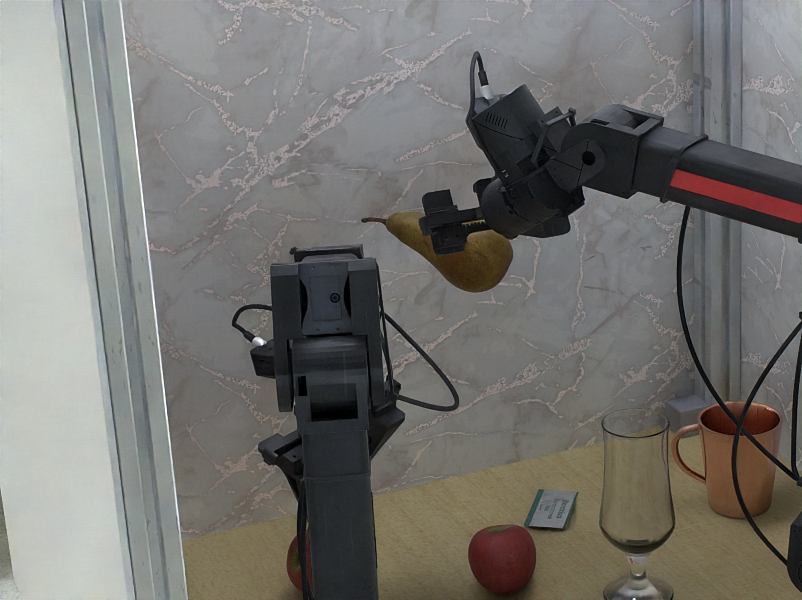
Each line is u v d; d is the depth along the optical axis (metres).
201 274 2.092
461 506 2.222
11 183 1.637
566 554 2.109
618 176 1.751
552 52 2.160
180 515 2.176
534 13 2.136
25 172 1.562
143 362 1.439
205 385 2.136
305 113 2.076
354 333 1.588
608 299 2.290
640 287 2.300
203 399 2.140
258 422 2.174
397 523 2.195
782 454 2.288
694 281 2.323
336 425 1.589
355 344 1.589
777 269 2.220
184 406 2.135
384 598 2.047
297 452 1.903
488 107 1.793
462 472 2.293
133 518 1.477
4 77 1.570
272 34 2.035
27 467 1.866
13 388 1.854
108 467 1.467
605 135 1.743
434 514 2.209
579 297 2.274
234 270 2.105
